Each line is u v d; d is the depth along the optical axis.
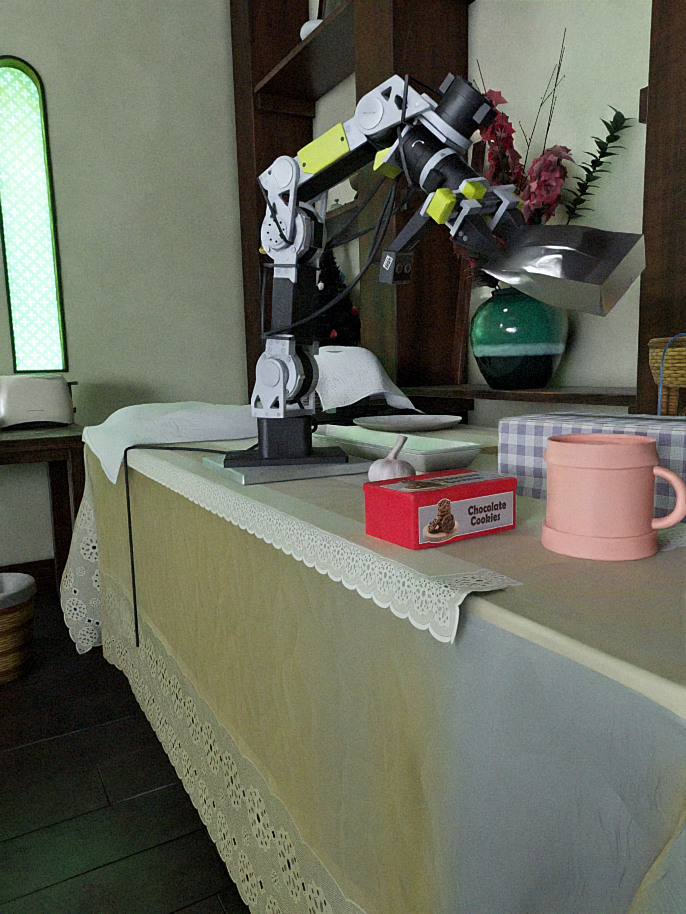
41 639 2.311
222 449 1.315
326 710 0.680
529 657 0.416
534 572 0.511
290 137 2.893
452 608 0.467
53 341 2.776
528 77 1.863
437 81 2.012
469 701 0.457
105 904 1.170
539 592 0.469
